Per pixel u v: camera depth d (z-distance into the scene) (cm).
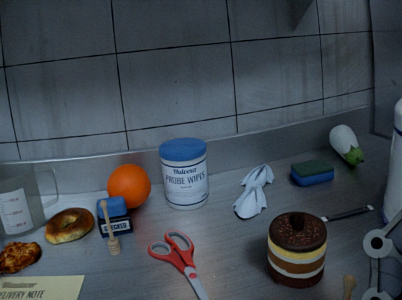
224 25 67.5
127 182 49.4
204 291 29.6
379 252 15.0
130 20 63.5
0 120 59.2
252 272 32.5
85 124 63.1
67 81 61.8
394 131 36.4
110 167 62.3
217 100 68.4
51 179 59.9
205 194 52.9
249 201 47.2
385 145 64.6
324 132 72.3
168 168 51.5
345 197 46.1
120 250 39.8
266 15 69.4
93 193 61.0
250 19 68.6
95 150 63.8
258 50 69.5
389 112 68.7
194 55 66.7
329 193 48.9
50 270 34.9
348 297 19.2
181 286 31.6
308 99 73.2
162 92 65.8
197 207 51.5
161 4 64.5
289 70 71.5
